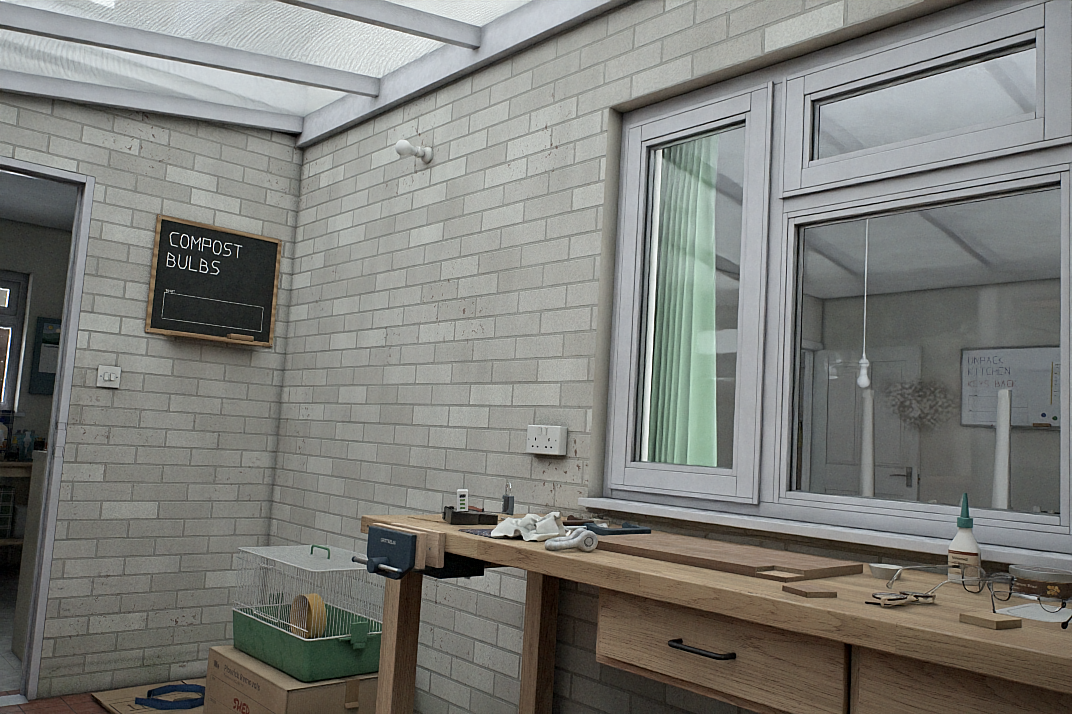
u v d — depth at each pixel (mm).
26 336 6353
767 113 2249
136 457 3617
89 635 3477
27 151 3390
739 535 2115
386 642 2177
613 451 2518
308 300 3948
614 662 1628
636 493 2452
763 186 2234
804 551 1982
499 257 2939
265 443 3989
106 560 3528
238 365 3918
